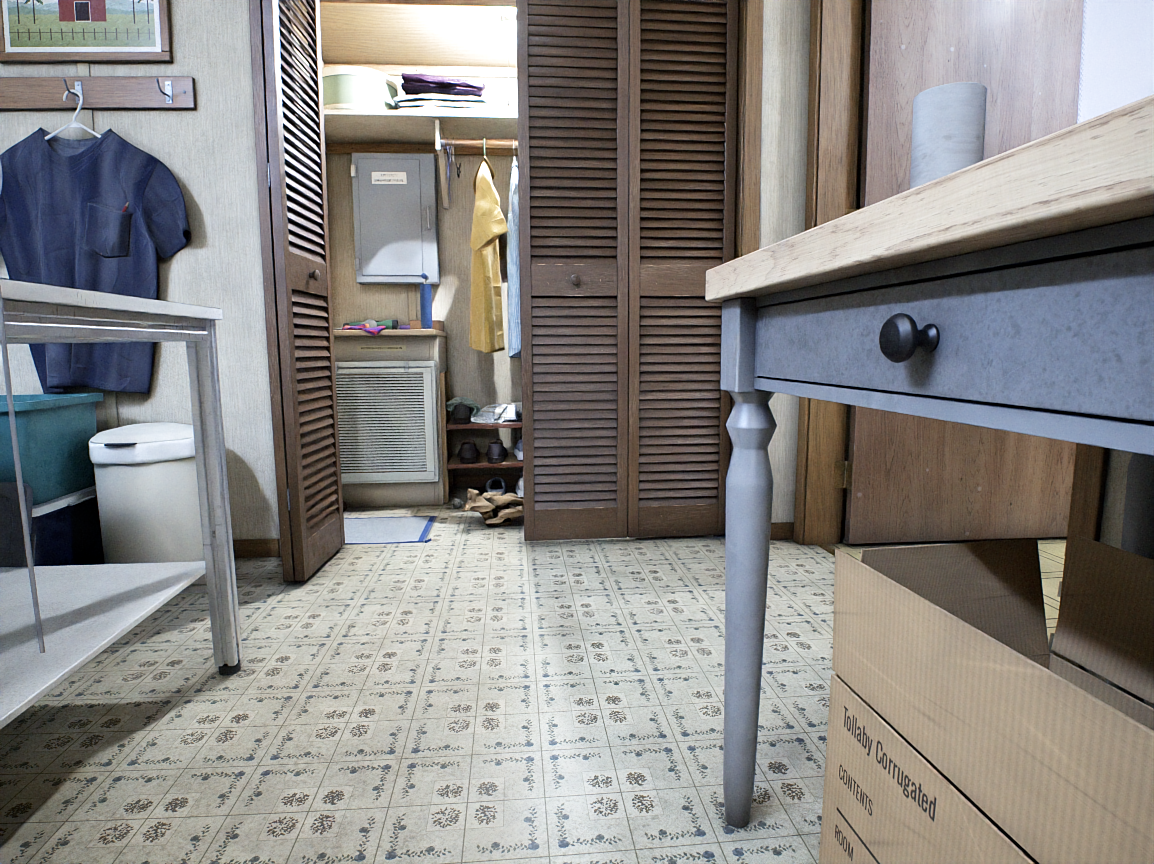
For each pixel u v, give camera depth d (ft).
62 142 5.990
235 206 6.298
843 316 1.839
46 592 3.713
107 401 6.404
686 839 2.816
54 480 5.454
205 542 4.146
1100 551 2.399
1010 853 1.573
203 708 3.870
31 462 5.178
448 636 4.876
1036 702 1.481
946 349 1.398
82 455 5.831
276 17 5.347
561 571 6.297
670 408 7.147
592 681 4.200
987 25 6.316
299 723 3.722
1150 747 1.205
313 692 4.067
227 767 3.313
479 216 7.911
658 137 6.721
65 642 3.066
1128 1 1.310
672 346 7.048
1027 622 2.537
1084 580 2.452
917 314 1.497
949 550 2.465
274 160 5.437
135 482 5.513
